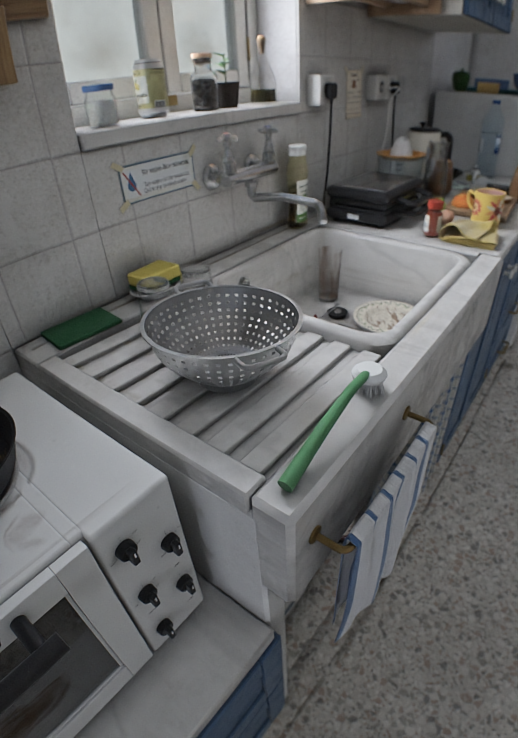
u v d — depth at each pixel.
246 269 1.037
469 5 1.092
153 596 0.518
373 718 0.975
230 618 0.674
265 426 0.602
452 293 0.878
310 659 1.101
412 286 1.163
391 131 1.644
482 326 1.090
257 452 0.547
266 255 1.092
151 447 0.579
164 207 0.925
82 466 0.507
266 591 0.606
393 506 0.576
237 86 0.987
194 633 0.655
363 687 1.037
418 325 0.776
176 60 0.957
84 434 0.552
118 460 0.513
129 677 0.573
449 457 1.666
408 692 1.019
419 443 0.637
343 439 0.550
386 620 1.177
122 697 0.577
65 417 0.581
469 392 1.584
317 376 0.694
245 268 1.036
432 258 1.089
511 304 1.858
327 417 0.527
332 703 1.010
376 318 1.135
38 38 0.596
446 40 1.793
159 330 0.674
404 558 1.332
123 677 0.560
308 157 1.275
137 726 0.545
